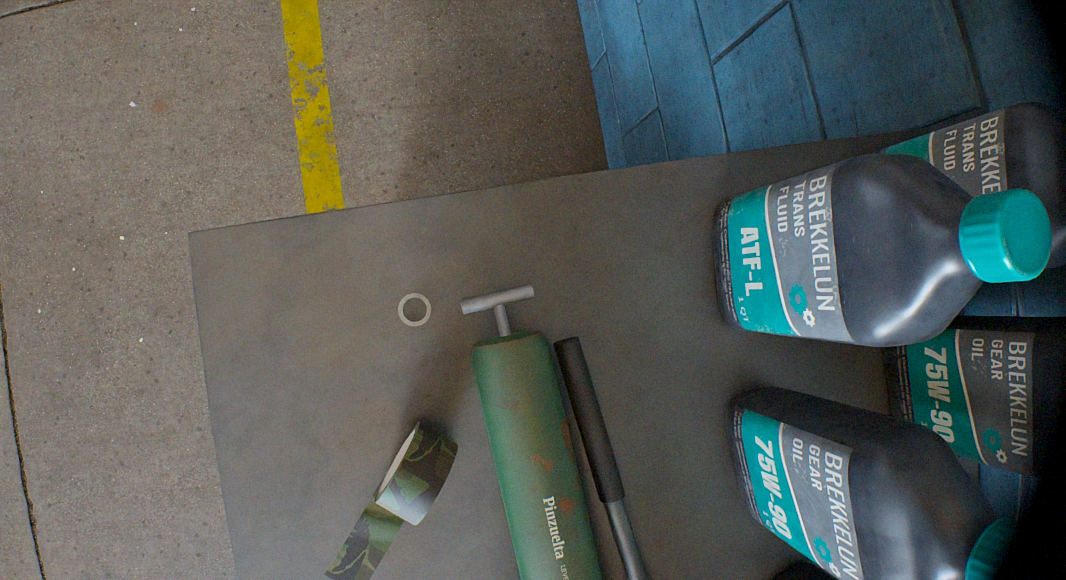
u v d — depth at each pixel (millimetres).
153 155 1295
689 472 409
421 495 342
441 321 412
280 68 1323
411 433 390
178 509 1228
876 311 257
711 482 409
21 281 1259
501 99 1334
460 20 1347
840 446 282
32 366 1243
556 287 417
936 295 232
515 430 354
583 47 1352
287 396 404
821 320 297
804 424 321
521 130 1329
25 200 1275
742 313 382
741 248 377
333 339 409
